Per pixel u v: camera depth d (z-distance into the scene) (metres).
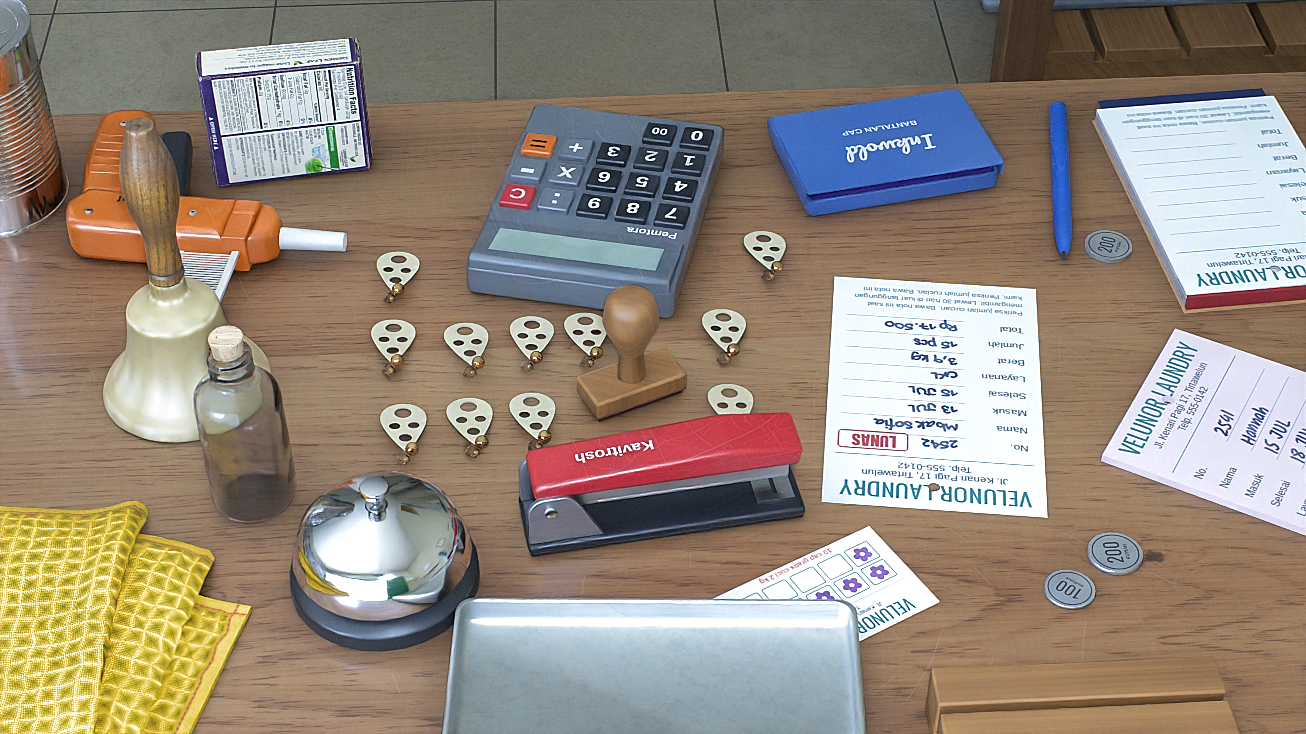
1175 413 1.027
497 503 0.989
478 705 0.896
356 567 0.907
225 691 0.906
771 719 0.890
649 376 1.033
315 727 0.892
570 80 2.749
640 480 0.949
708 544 0.969
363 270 1.116
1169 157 1.173
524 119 1.216
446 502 0.938
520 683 0.905
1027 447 1.015
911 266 1.117
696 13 2.866
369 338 1.075
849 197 1.145
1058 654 0.921
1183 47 2.408
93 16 2.862
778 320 1.085
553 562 0.961
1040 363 1.061
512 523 0.979
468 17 2.860
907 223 1.145
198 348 1.008
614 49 2.802
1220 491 0.988
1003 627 0.932
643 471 0.946
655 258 1.086
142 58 2.787
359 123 1.158
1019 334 1.076
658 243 1.101
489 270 1.087
